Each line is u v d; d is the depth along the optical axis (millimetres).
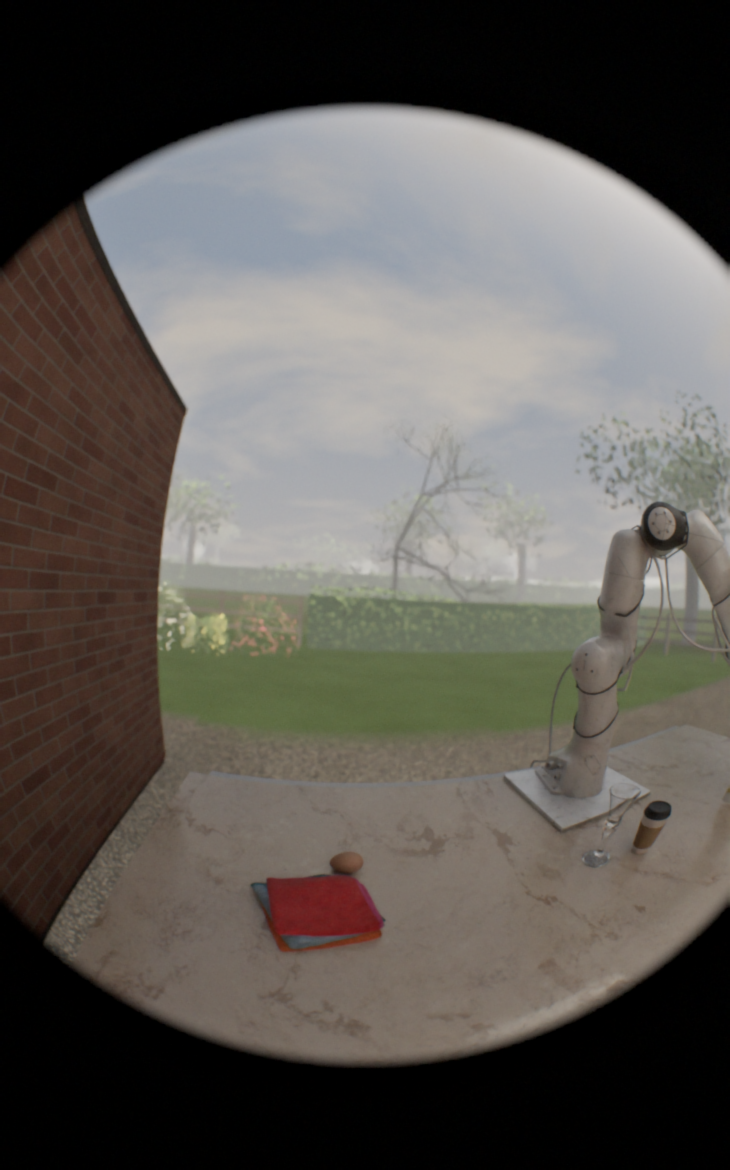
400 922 354
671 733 940
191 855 454
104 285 789
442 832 622
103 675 1534
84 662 1344
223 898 363
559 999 106
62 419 947
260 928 312
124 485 1675
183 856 443
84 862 862
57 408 886
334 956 273
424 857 536
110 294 875
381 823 663
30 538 898
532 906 347
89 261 572
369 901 380
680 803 490
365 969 248
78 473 1182
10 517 754
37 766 805
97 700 1437
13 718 729
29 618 913
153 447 1973
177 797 641
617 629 720
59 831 786
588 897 322
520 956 234
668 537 552
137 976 116
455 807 726
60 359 774
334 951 284
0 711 657
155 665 2322
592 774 668
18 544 824
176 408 2205
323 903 369
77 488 1198
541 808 653
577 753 707
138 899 286
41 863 544
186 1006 97
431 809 722
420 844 581
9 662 762
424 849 563
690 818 409
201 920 295
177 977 153
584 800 645
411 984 213
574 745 725
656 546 585
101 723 1445
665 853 342
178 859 430
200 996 131
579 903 316
